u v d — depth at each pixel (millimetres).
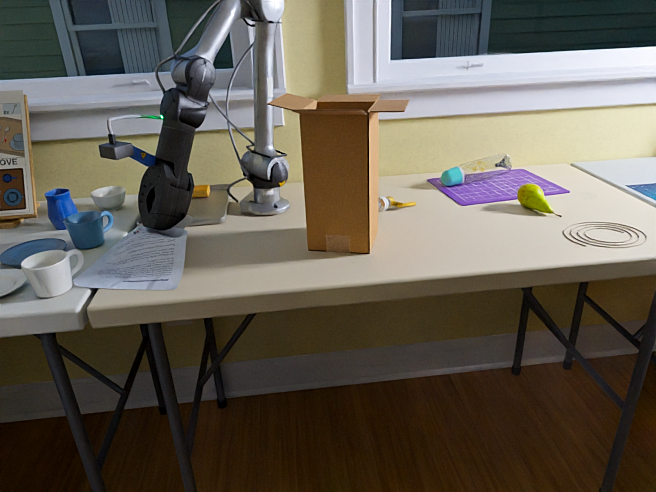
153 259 943
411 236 1054
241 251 1019
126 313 853
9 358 1561
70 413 973
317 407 1641
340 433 1536
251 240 1067
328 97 1029
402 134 1408
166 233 999
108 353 1595
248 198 1220
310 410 1630
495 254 964
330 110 821
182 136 977
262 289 875
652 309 1047
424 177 1417
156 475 1421
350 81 1309
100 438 1555
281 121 1339
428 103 1365
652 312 1049
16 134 1197
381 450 1471
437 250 989
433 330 1707
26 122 1199
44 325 845
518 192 1166
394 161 1438
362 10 1248
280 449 1489
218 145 1361
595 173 1391
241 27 1273
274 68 1278
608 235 1022
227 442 1521
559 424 1536
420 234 1062
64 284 880
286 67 1297
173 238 956
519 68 1428
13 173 1196
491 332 1740
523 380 1721
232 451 1489
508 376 1742
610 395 1219
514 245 996
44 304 857
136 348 1599
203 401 1687
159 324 925
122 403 1251
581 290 1631
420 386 1713
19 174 1197
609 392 1223
